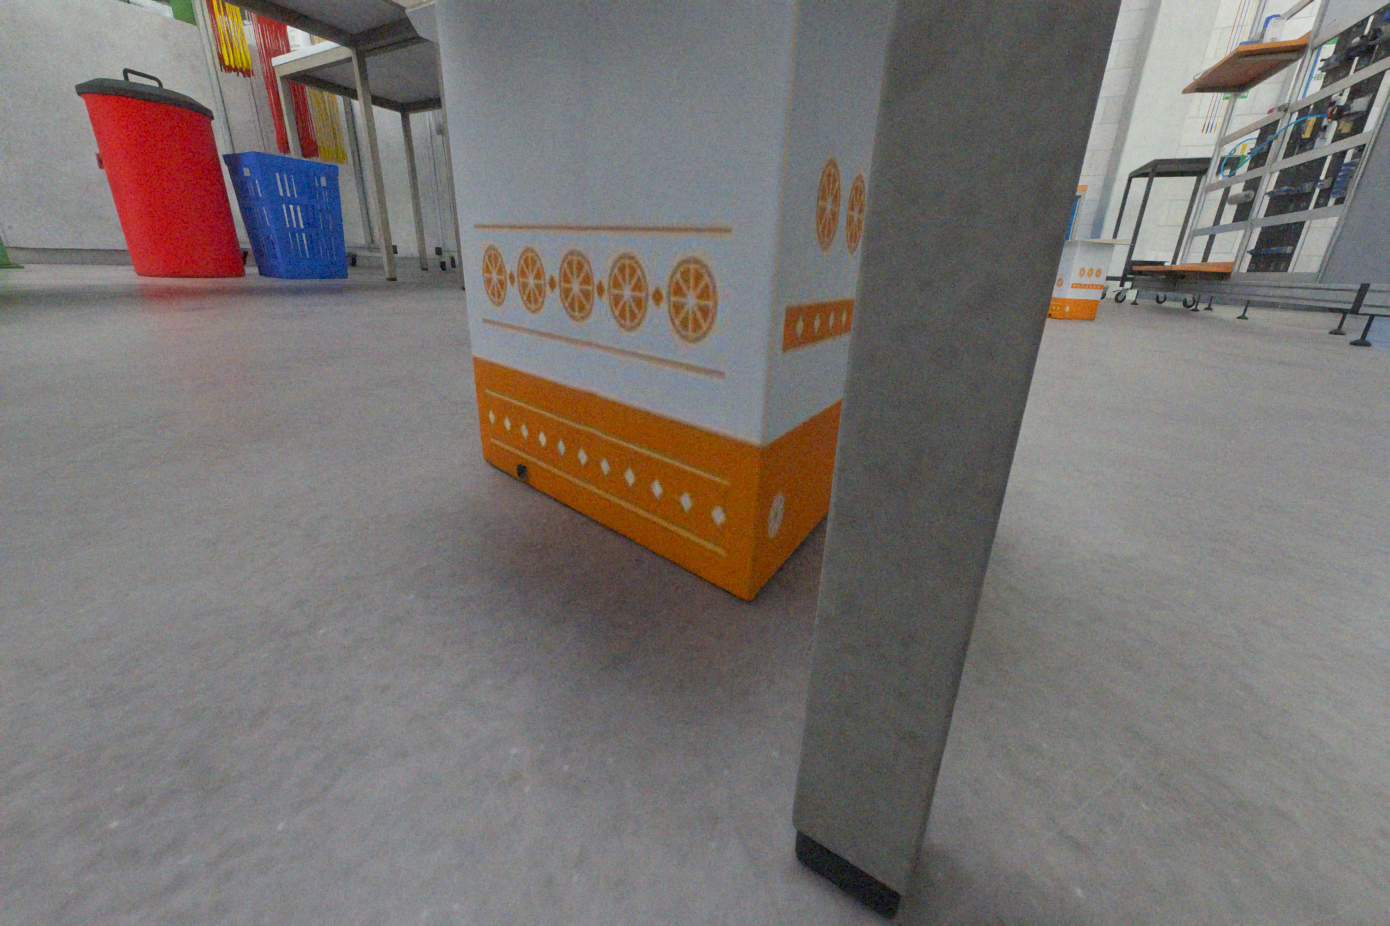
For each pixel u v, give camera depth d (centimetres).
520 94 27.4
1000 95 7.7
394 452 40.6
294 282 178.3
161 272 168.0
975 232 8.3
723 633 23.0
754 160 19.5
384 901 13.0
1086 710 20.0
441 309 128.8
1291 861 15.1
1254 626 25.6
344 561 26.6
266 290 148.8
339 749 16.8
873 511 10.4
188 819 14.6
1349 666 23.2
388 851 14.1
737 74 19.2
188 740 16.9
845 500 10.7
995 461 9.0
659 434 26.2
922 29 8.0
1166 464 47.8
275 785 15.6
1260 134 289.8
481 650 21.3
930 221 8.6
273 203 179.6
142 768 15.9
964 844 15.1
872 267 9.3
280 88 222.0
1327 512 39.3
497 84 28.5
